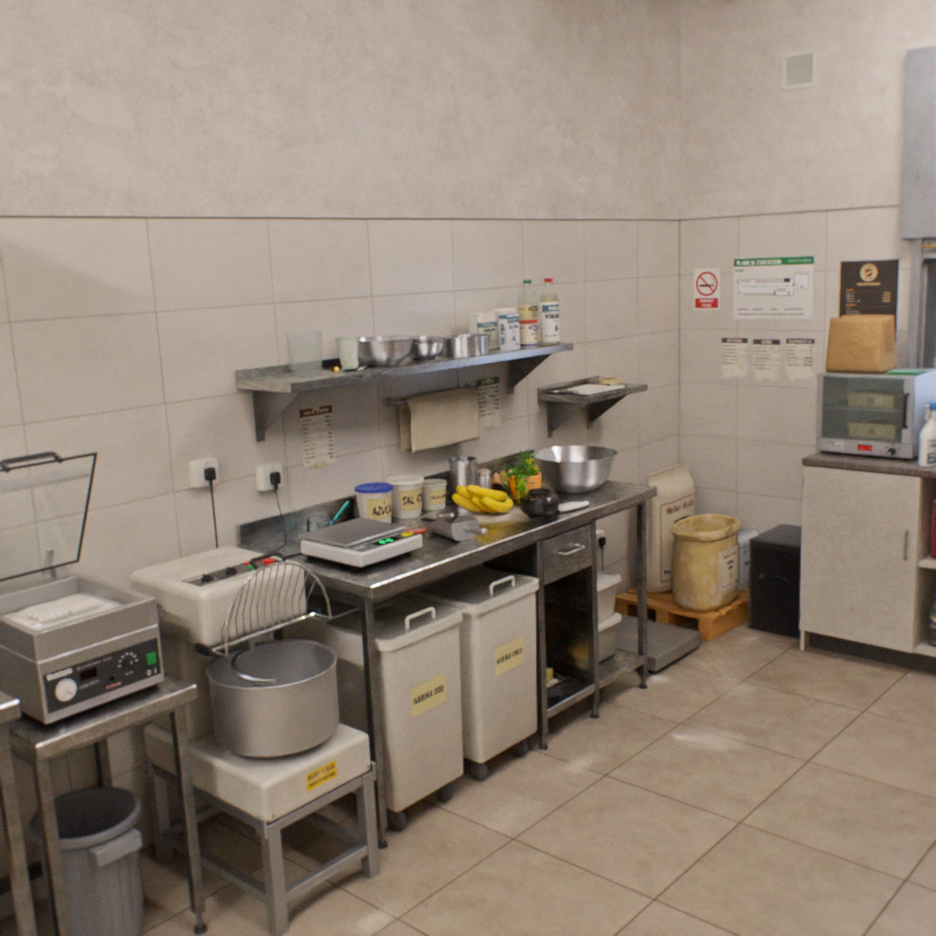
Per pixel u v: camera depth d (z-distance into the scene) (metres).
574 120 4.592
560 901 2.954
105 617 2.573
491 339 4.126
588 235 4.776
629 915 2.877
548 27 4.391
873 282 4.753
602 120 4.749
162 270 3.150
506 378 4.437
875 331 4.429
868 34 4.574
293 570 3.048
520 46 4.268
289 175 3.457
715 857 3.136
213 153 3.230
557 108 4.493
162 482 3.226
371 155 3.720
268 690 2.795
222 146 3.252
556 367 4.696
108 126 2.962
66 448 2.978
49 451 2.940
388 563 3.271
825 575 4.570
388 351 3.570
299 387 3.233
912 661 4.458
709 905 2.906
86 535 3.052
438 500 3.952
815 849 3.158
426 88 3.891
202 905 2.871
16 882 2.359
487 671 3.543
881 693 4.237
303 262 3.552
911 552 4.299
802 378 5.068
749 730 3.959
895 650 4.499
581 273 4.766
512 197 4.328
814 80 4.760
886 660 4.534
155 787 3.168
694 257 5.341
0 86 2.726
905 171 4.511
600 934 2.802
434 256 4.030
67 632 2.501
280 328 3.507
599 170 4.771
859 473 4.386
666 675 4.509
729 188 5.136
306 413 3.626
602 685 4.130
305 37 3.449
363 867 3.113
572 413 4.600
